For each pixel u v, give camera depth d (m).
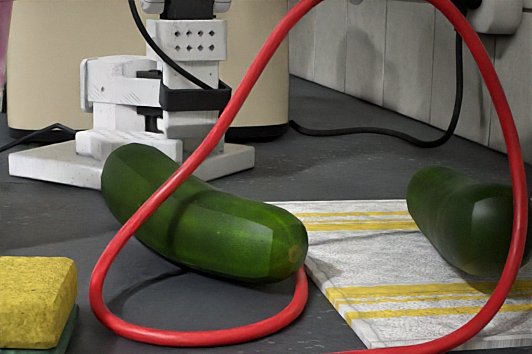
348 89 1.179
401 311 0.404
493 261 0.395
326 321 0.404
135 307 0.424
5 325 0.350
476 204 0.393
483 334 0.376
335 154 0.783
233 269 0.436
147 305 0.426
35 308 0.347
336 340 0.383
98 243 0.524
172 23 0.604
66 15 0.777
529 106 0.740
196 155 0.440
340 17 1.186
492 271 0.401
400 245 0.504
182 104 0.622
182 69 0.607
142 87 0.664
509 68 0.768
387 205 0.592
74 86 0.796
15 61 0.802
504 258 0.393
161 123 0.670
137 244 0.522
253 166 0.724
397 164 0.744
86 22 0.779
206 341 0.374
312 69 1.322
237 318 0.409
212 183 0.672
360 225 0.544
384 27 1.042
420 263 0.472
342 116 1.002
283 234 0.420
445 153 0.795
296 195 0.635
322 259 0.479
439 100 0.916
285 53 0.821
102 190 0.516
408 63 0.985
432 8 0.911
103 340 0.386
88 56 0.788
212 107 0.627
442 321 0.391
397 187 0.661
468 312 0.401
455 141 0.857
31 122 0.810
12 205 0.613
